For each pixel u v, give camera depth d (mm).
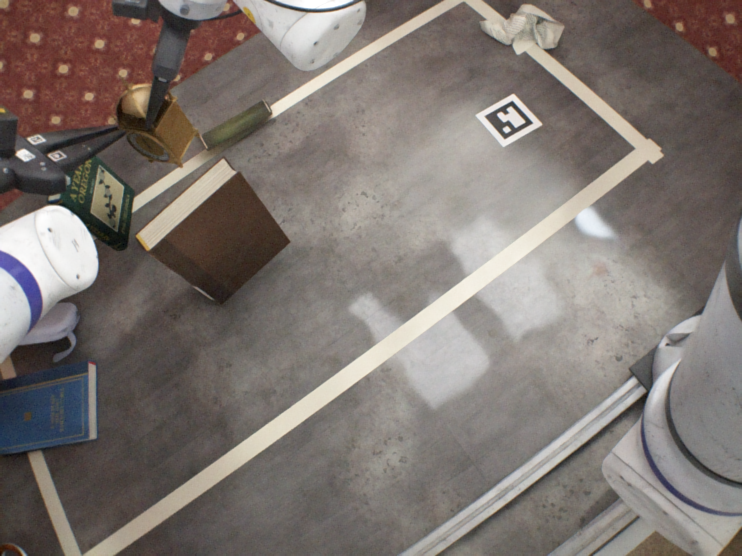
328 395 872
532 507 758
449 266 923
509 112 1024
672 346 766
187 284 993
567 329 850
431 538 737
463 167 993
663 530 541
